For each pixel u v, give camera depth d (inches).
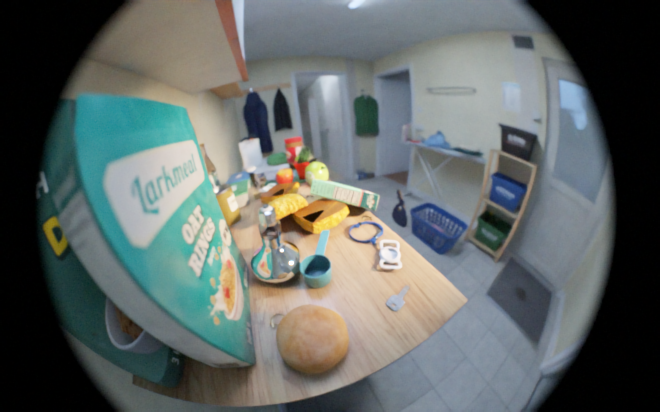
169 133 3.92
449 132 60.97
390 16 31.24
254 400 3.71
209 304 4.47
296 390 4.44
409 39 47.35
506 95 26.36
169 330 2.60
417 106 72.73
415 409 13.77
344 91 94.32
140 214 2.39
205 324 3.68
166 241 3.30
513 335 16.64
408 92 103.89
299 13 31.25
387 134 115.02
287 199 14.93
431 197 84.37
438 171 75.35
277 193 18.95
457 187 66.28
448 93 51.86
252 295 9.33
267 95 79.88
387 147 120.41
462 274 42.28
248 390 4.13
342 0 24.48
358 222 14.90
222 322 4.75
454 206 70.59
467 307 31.96
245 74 21.02
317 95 145.73
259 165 52.07
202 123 28.57
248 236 15.08
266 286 9.98
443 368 20.36
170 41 4.83
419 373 21.54
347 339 5.93
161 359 2.99
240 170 69.03
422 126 74.26
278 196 18.38
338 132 119.21
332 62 81.03
